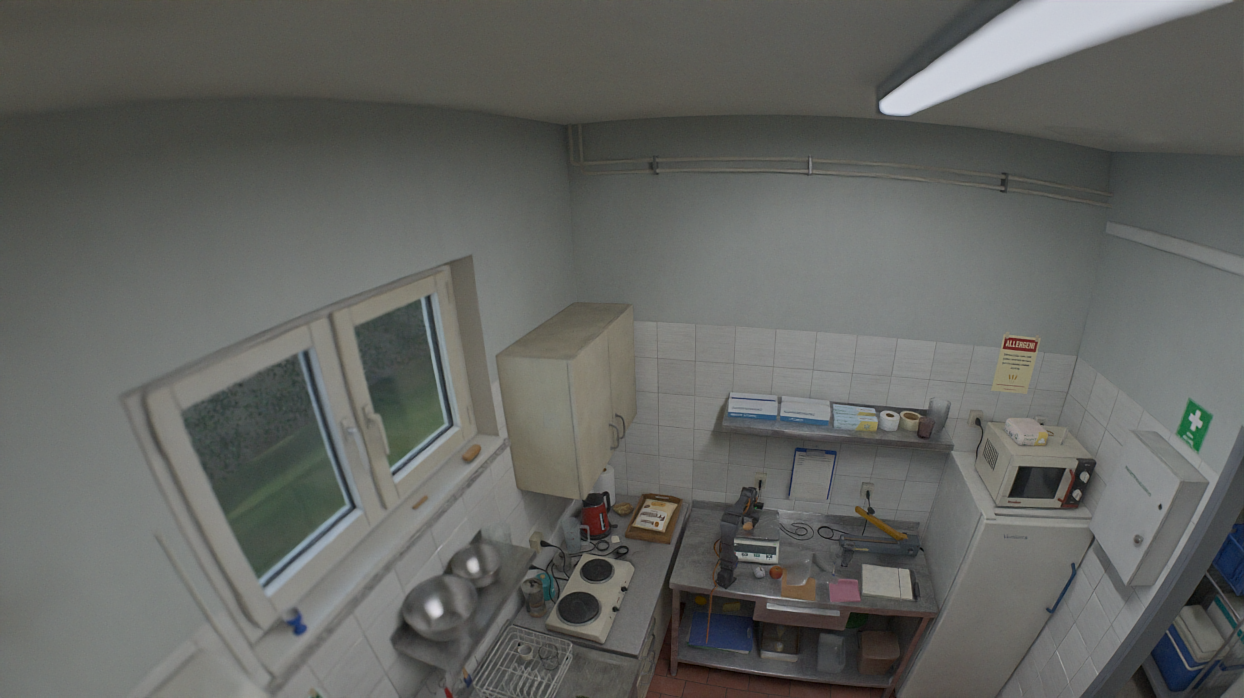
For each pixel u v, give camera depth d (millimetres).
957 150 1751
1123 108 770
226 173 768
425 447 1663
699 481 2816
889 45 747
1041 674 1708
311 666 1033
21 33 217
